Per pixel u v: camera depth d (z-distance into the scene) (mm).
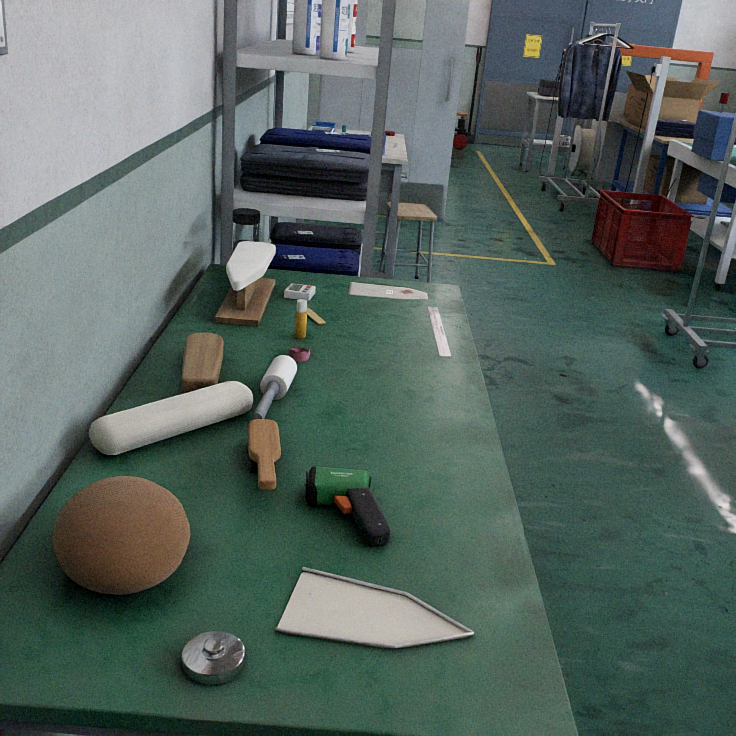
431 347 1877
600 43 7393
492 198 7631
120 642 950
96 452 1332
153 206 1742
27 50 1059
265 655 950
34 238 1133
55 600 1005
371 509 1186
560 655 2149
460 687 930
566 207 7536
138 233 1645
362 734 864
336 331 1919
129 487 1086
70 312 1298
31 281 1135
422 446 1442
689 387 3879
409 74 6200
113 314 1525
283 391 1551
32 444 1188
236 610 1016
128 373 1659
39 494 1232
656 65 6447
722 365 4180
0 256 1032
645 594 2414
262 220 3553
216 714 866
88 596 1016
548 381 3803
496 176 8733
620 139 8088
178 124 1900
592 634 2234
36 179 1123
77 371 1354
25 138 1076
